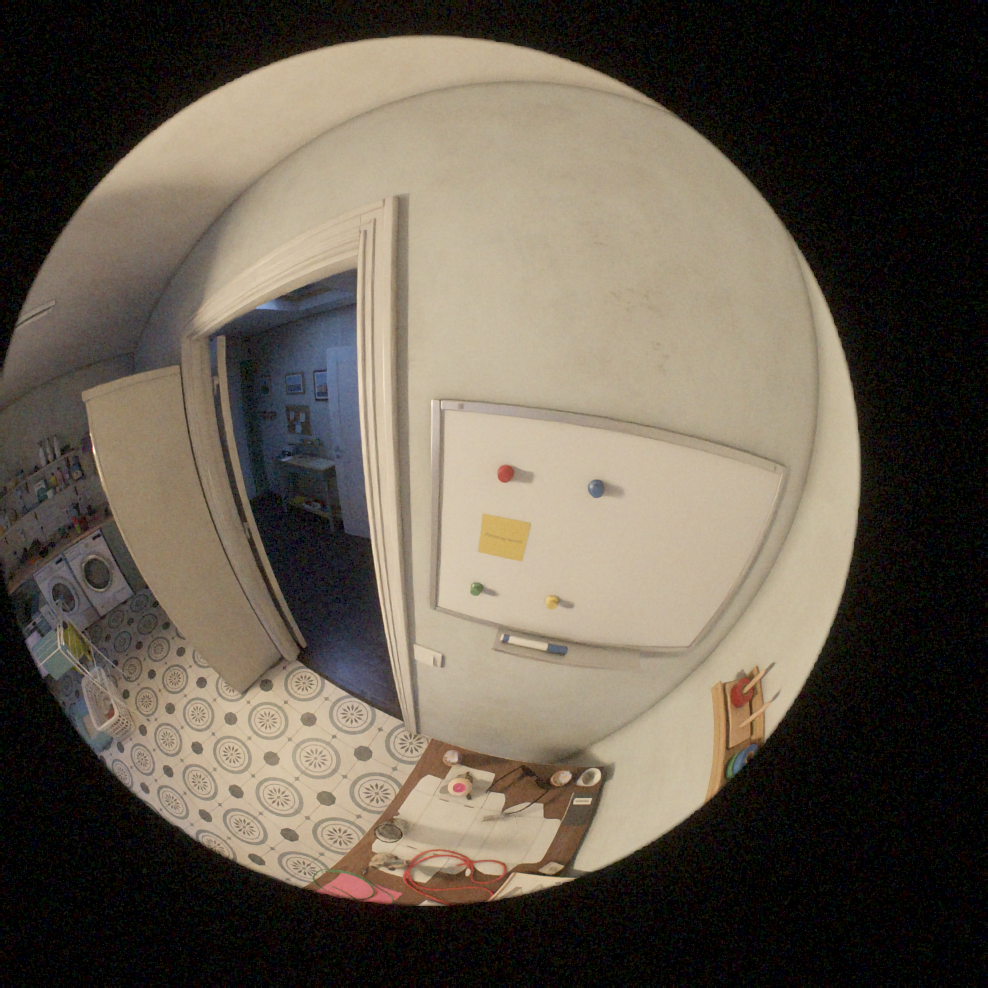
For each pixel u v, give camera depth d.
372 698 1.282
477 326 0.327
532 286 0.276
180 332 0.739
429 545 0.489
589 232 0.210
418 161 0.240
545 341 0.297
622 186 0.144
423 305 0.346
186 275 0.625
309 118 0.163
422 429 0.416
